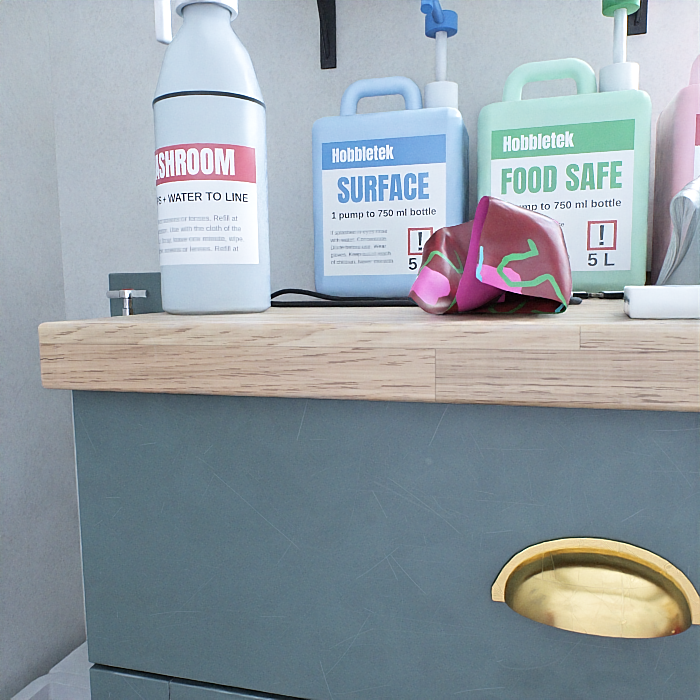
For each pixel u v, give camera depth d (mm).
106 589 424
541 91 896
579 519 337
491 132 745
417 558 363
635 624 310
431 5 683
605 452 330
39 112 1078
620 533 332
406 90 817
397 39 941
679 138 695
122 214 1094
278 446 379
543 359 309
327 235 807
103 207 1103
